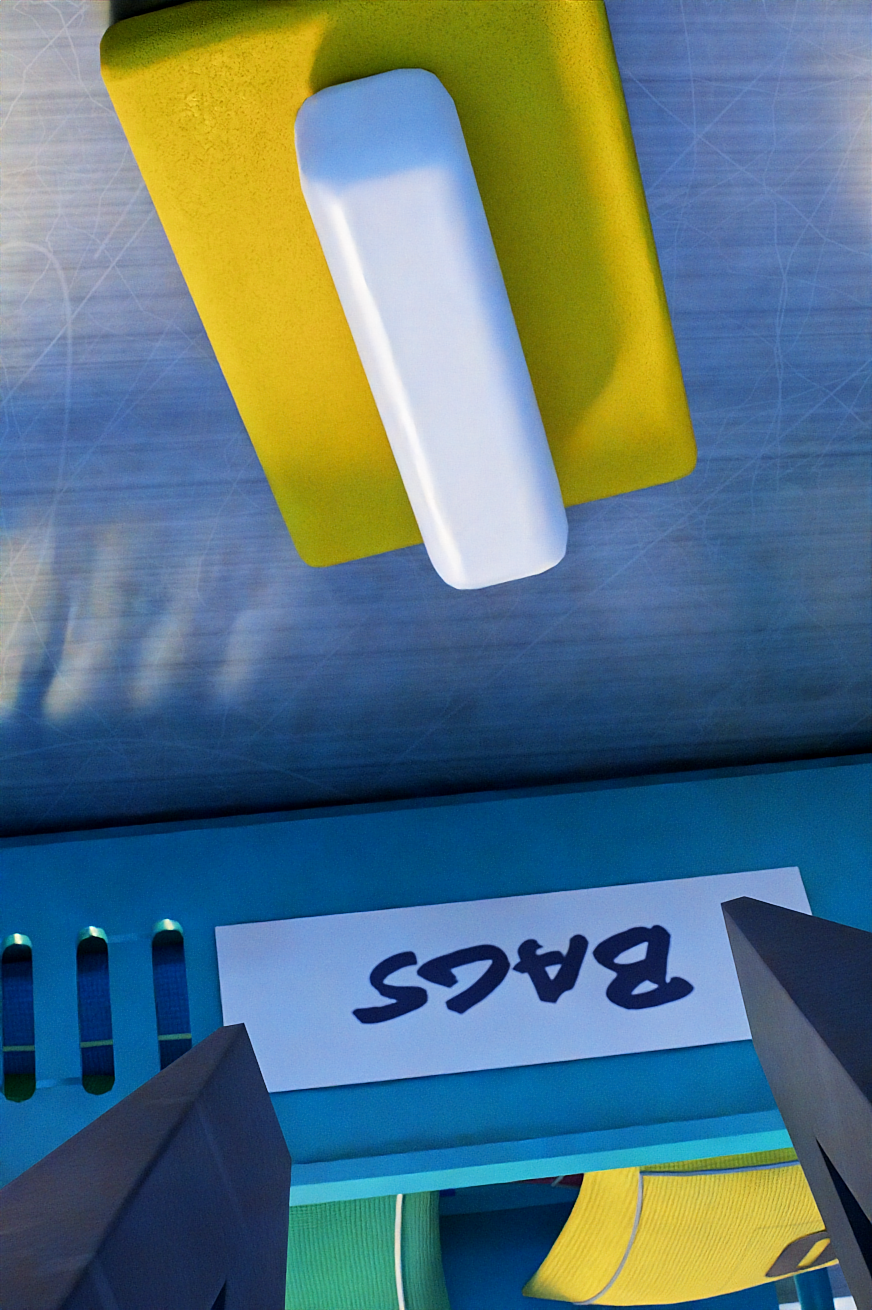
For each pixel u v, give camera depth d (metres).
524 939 0.439
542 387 0.369
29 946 0.486
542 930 0.440
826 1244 0.507
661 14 0.332
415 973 0.433
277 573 0.413
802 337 0.385
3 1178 0.402
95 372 0.370
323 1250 0.474
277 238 0.338
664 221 0.362
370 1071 0.418
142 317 0.363
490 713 0.452
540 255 0.348
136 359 0.369
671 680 0.451
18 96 0.327
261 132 0.323
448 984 0.431
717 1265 0.504
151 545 0.403
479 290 0.323
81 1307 0.108
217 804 0.462
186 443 0.385
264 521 0.402
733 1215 0.480
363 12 0.310
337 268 0.318
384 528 0.389
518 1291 0.585
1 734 0.436
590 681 0.448
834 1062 0.112
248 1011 0.427
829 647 0.450
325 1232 0.469
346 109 0.310
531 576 0.423
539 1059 0.420
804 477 0.412
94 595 0.411
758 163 0.355
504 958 0.436
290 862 0.452
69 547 0.400
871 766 0.471
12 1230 0.117
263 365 0.357
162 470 0.389
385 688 0.441
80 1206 0.118
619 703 0.455
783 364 0.390
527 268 0.349
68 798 0.454
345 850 0.455
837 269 0.375
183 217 0.333
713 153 0.353
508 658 0.440
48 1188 0.122
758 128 0.350
